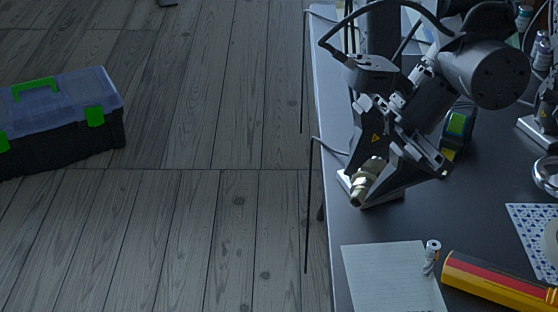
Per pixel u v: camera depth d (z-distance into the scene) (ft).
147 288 5.518
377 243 2.809
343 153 3.255
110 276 5.623
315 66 4.116
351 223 2.913
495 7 1.720
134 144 7.240
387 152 2.759
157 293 5.473
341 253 2.757
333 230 2.873
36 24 9.737
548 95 2.687
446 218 2.950
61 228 6.108
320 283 5.593
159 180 6.723
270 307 5.369
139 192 6.559
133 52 9.044
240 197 6.515
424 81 1.921
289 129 7.535
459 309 2.518
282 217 6.282
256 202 6.455
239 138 7.367
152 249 5.900
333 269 2.681
